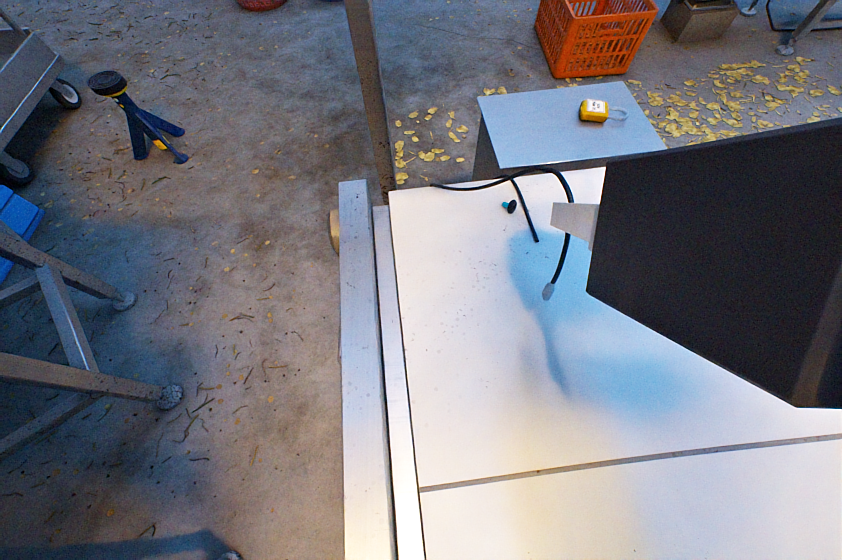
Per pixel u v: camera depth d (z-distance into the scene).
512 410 0.295
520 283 0.352
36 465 0.935
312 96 1.659
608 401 0.296
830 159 0.061
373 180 1.388
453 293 0.349
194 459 0.927
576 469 0.273
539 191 0.410
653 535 0.253
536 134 0.566
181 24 1.991
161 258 1.237
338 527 0.847
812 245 0.063
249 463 0.918
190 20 2.010
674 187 0.094
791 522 0.256
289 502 0.874
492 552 0.250
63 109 1.645
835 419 0.287
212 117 1.603
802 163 0.065
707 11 1.678
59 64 1.520
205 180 1.414
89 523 0.870
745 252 0.074
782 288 0.067
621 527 0.255
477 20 1.944
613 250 0.120
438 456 0.280
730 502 0.262
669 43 1.777
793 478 0.268
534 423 0.290
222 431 0.958
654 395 0.298
